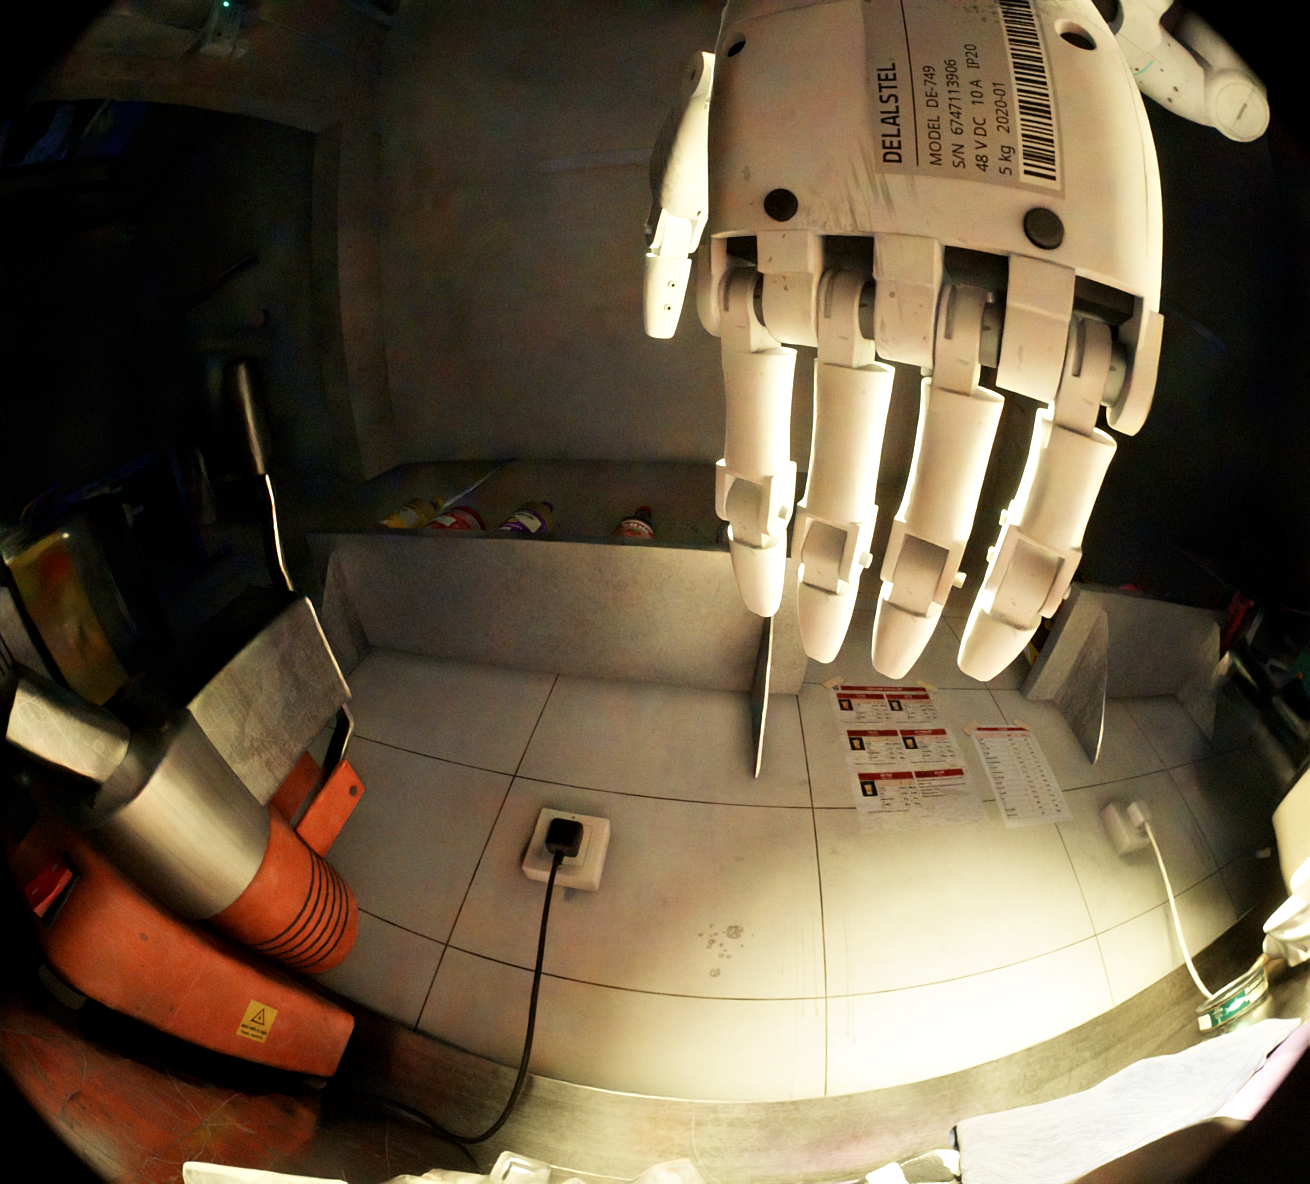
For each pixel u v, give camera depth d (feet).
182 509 3.148
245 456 0.752
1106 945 0.806
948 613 2.983
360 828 1.537
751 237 0.210
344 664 2.389
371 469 6.095
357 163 3.671
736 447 0.294
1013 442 4.538
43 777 0.285
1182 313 2.871
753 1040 0.926
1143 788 1.376
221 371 6.112
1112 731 1.783
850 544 0.270
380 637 2.586
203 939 0.391
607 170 4.212
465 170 4.245
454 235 4.818
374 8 1.846
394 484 5.786
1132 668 1.886
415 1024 0.897
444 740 2.020
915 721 2.097
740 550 0.350
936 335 0.167
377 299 5.273
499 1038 0.914
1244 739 1.268
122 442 6.285
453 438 6.528
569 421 6.192
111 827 0.310
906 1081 0.689
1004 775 1.710
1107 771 1.556
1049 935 0.969
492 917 1.300
